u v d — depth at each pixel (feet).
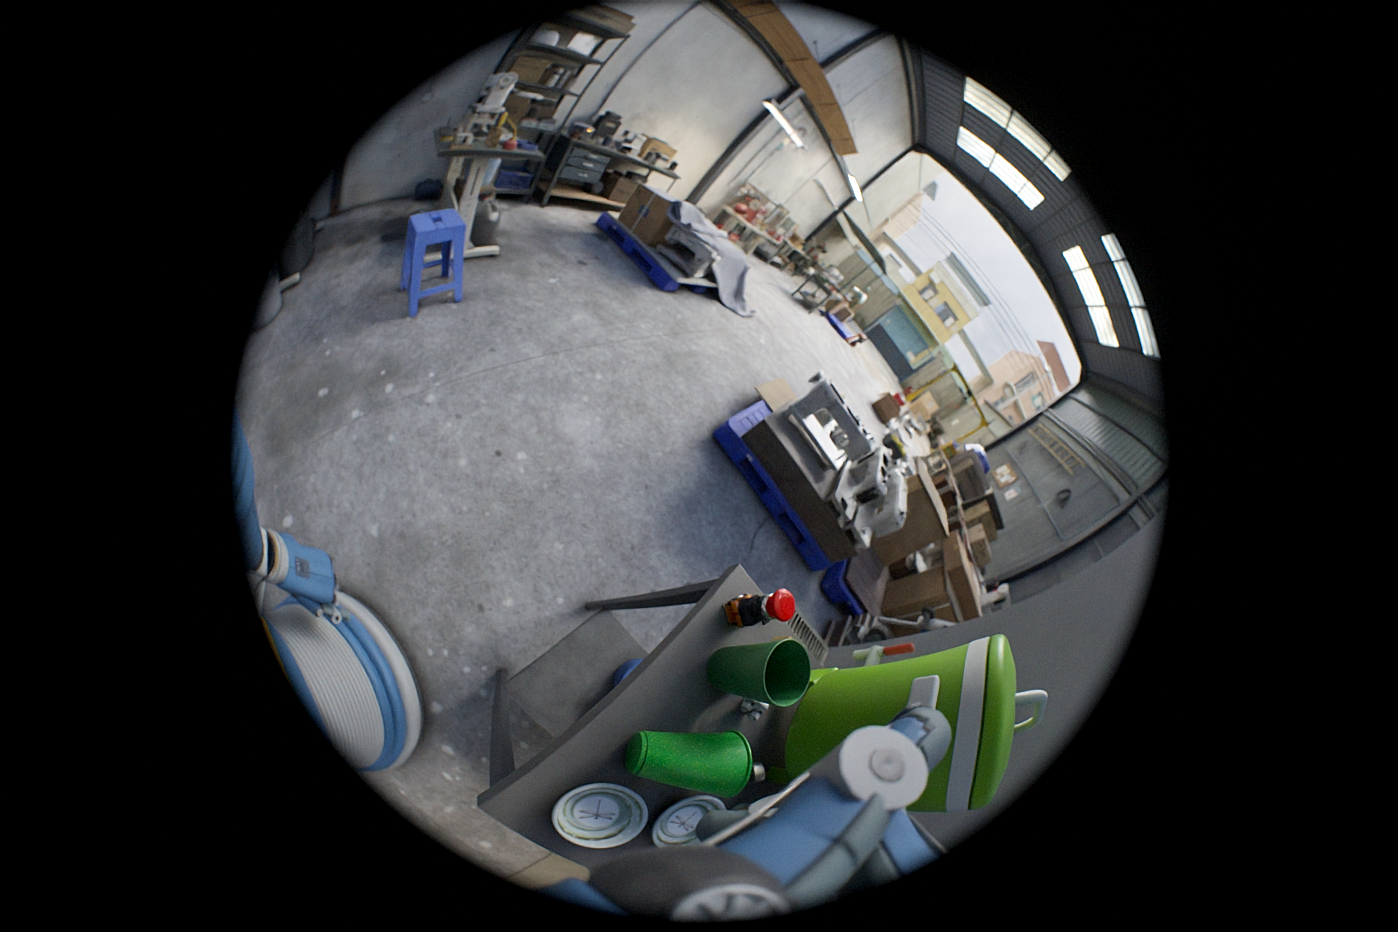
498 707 1.092
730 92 5.627
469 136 1.581
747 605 1.035
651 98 5.049
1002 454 16.882
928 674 0.605
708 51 3.203
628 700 0.740
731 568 1.292
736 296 9.700
